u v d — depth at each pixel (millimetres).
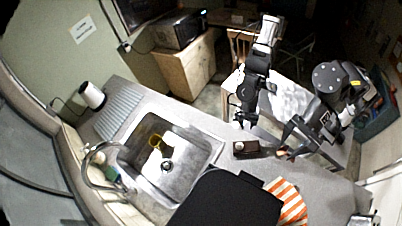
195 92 1765
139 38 1117
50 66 469
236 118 460
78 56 668
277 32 443
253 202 242
